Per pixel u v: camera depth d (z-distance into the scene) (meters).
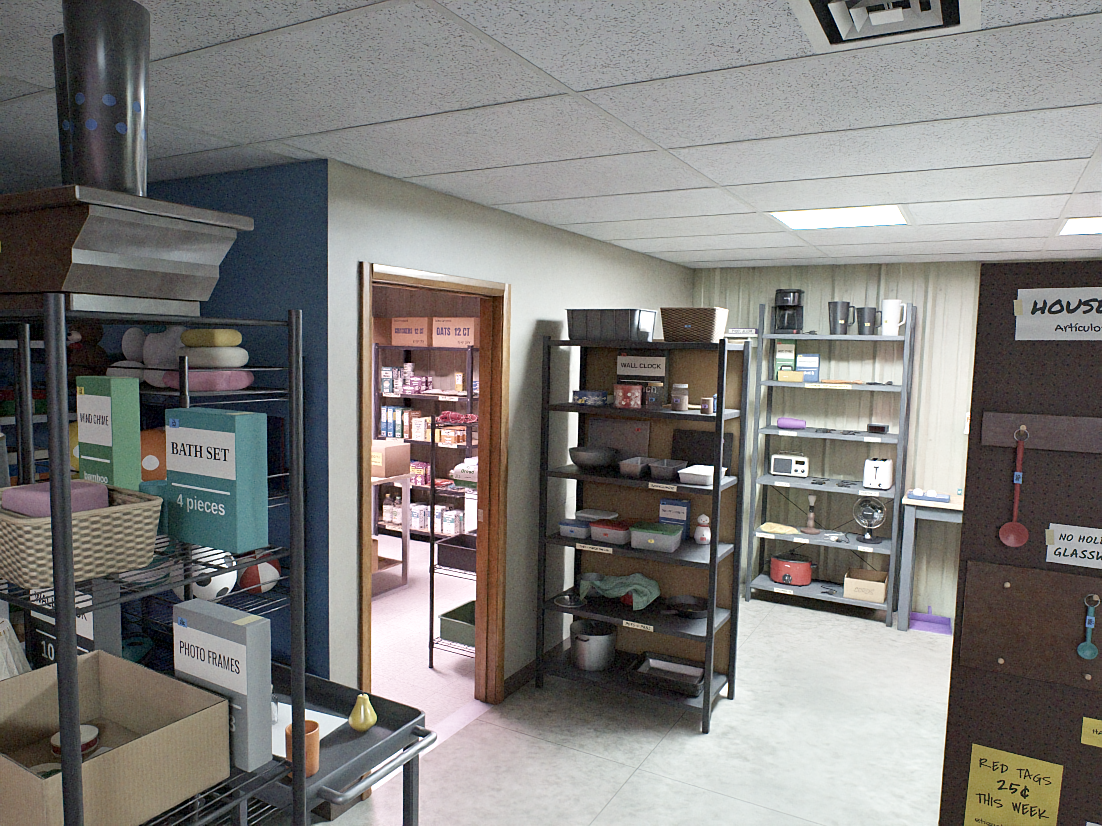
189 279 1.279
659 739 3.573
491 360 3.738
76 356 2.821
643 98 1.966
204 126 2.314
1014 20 1.450
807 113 2.051
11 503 1.246
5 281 1.189
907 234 4.061
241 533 1.388
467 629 4.238
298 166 2.747
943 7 1.481
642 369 4.051
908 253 4.827
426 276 3.164
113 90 1.150
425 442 6.862
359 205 2.825
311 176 2.720
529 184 3.045
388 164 2.761
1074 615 1.938
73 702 1.067
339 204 2.739
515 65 1.758
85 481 1.445
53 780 1.141
